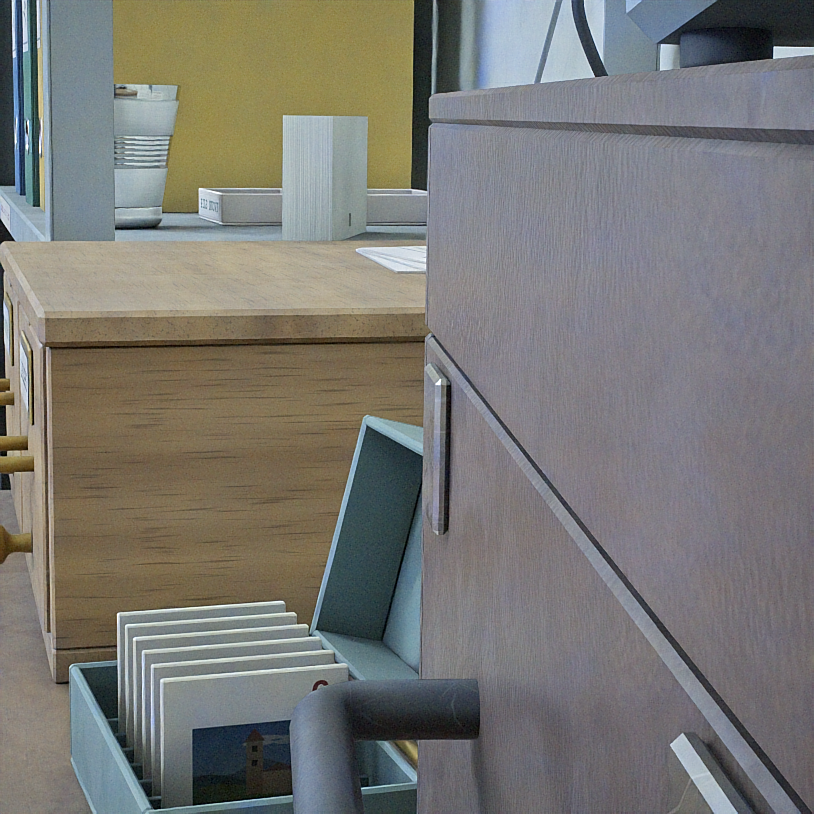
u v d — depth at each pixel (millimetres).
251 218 1247
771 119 129
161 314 618
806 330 121
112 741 482
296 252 883
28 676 640
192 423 629
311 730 276
